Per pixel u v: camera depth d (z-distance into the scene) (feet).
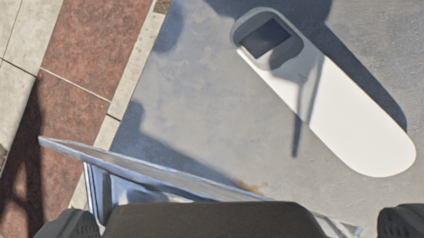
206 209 0.190
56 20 5.405
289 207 0.174
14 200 5.694
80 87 4.935
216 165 1.022
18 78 5.945
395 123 0.713
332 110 0.774
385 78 0.785
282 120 0.916
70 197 4.855
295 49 0.809
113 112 4.495
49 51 5.449
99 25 4.788
